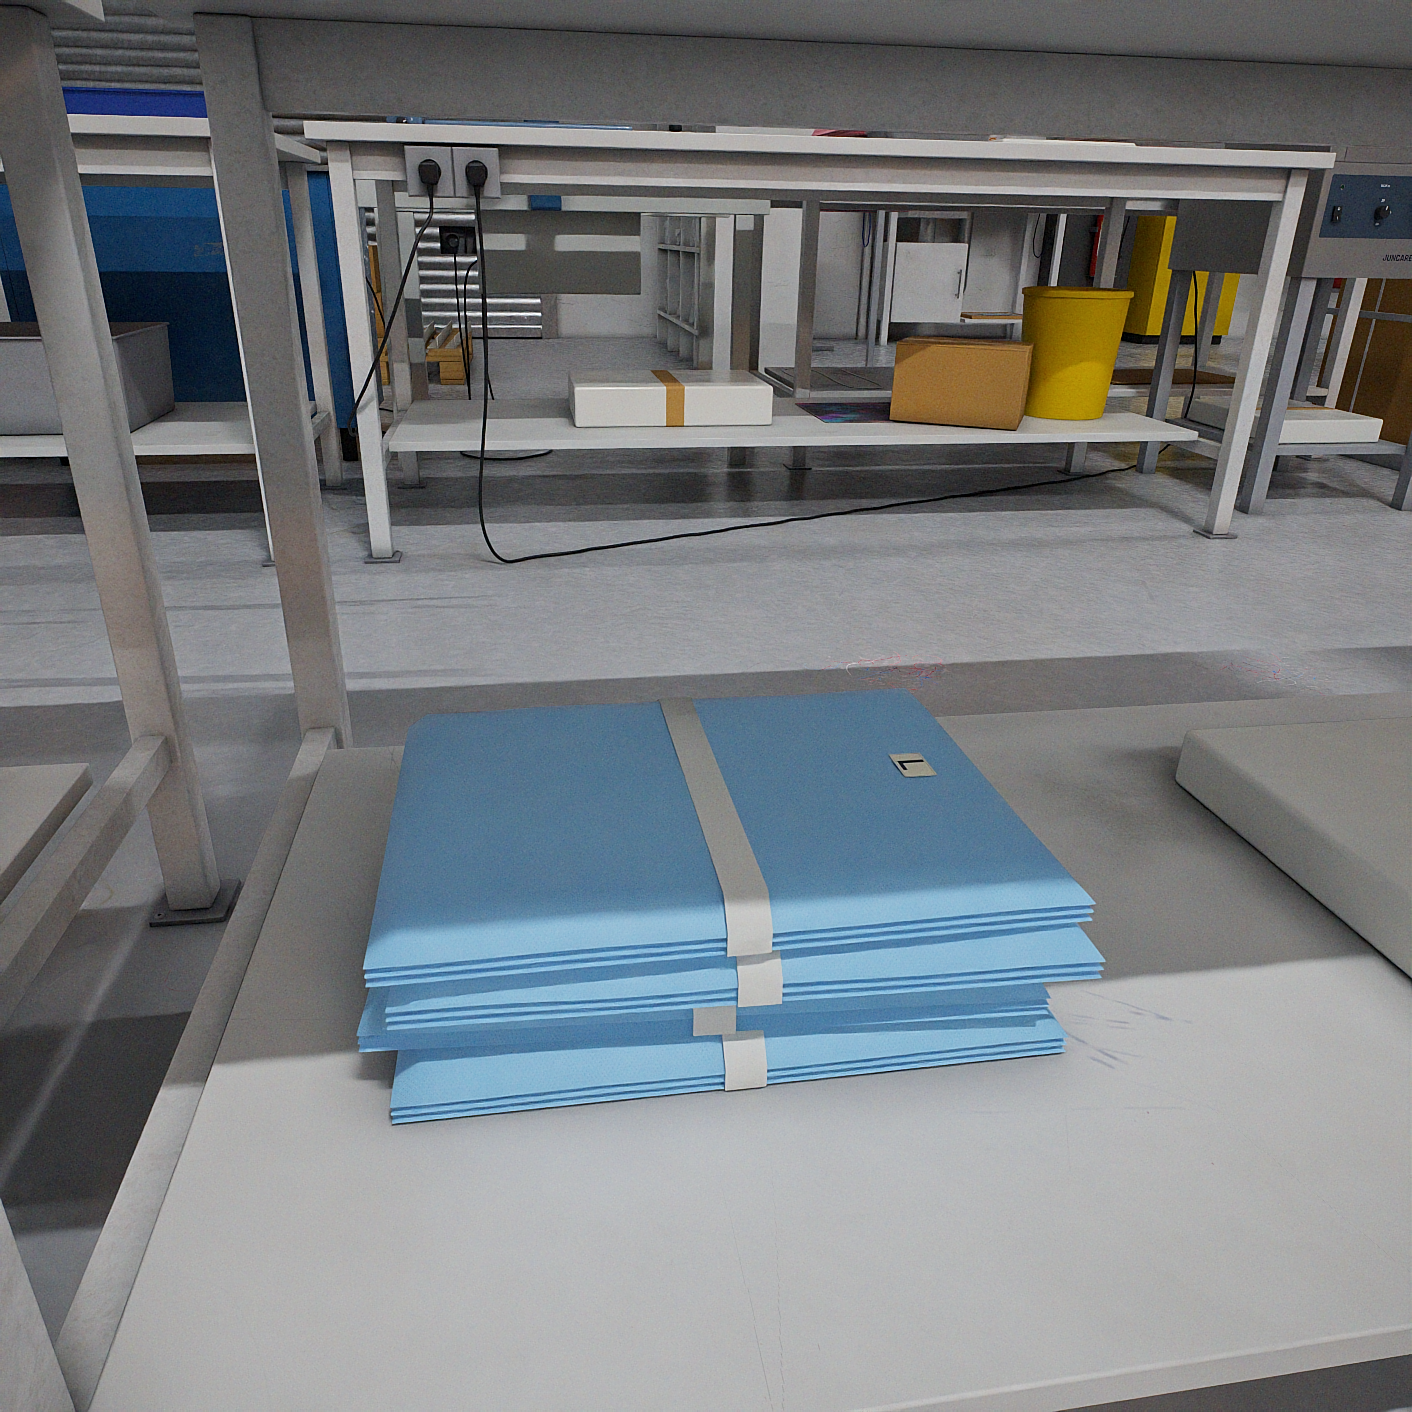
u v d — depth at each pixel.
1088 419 2.637
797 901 0.516
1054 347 2.567
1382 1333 0.437
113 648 0.936
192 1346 0.423
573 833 0.561
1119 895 0.724
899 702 0.722
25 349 2.152
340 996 0.617
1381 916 0.663
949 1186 0.500
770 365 4.818
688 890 0.516
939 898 0.525
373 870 0.739
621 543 2.316
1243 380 2.332
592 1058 0.541
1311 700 1.039
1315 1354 0.435
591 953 0.499
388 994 0.533
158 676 0.953
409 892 0.511
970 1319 0.439
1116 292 2.494
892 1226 0.479
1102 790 0.862
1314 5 0.681
